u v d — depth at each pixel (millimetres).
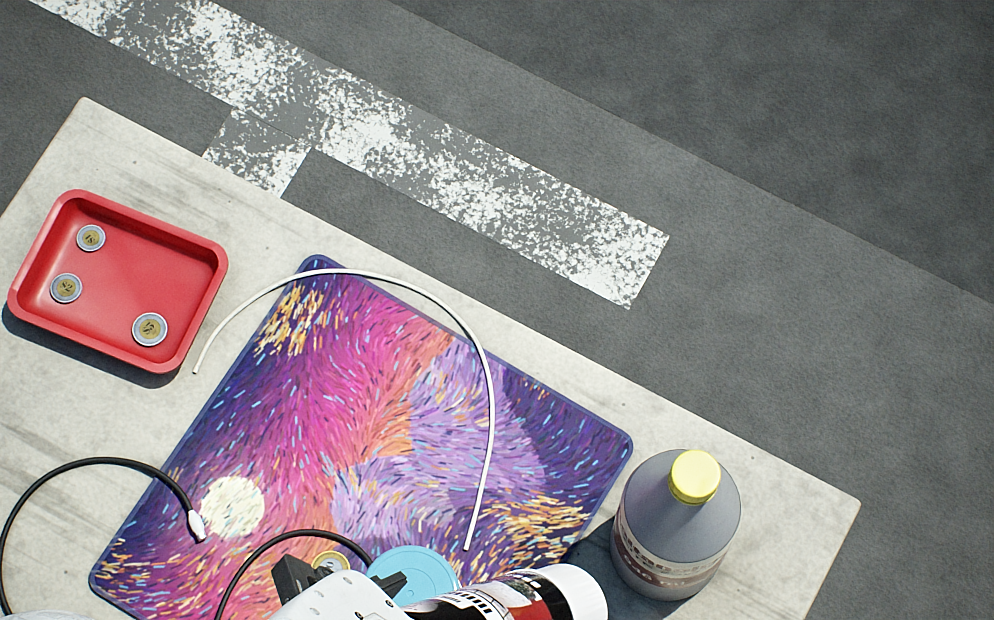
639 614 1528
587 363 1585
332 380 1573
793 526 1550
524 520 1543
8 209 1614
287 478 1549
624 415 1573
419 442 1560
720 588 1535
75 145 1630
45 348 1580
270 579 1526
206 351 1579
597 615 1318
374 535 1537
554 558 1535
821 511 1554
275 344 1580
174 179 1623
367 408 1567
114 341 1578
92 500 1545
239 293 1596
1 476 1549
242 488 1546
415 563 1331
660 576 1456
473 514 1541
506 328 1592
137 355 1571
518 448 1560
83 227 1604
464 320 1593
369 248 1610
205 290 1589
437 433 1562
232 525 1538
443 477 1552
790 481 1560
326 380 1573
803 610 1532
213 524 1538
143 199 1618
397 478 1551
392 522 1541
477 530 1540
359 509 1543
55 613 955
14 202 1615
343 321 1587
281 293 1593
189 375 1576
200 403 1569
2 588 1520
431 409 1567
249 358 1577
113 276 1595
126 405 1568
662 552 1408
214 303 1593
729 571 1539
